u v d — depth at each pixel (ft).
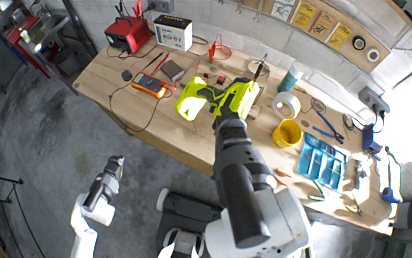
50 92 5.762
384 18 0.920
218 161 0.834
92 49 4.932
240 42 2.628
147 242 3.945
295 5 1.526
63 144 4.892
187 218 3.822
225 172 0.624
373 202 1.759
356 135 2.242
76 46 5.717
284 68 2.627
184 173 4.804
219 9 2.210
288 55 2.359
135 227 4.095
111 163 1.726
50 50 6.089
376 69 1.508
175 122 2.208
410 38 0.781
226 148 0.911
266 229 0.407
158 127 2.172
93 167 4.685
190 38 2.619
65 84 4.840
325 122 2.305
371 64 1.452
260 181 0.657
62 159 4.676
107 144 5.012
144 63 2.590
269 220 0.495
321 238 3.970
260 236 0.388
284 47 2.273
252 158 0.750
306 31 1.749
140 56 2.655
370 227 1.587
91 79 2.460
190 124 2.205
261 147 2.119
